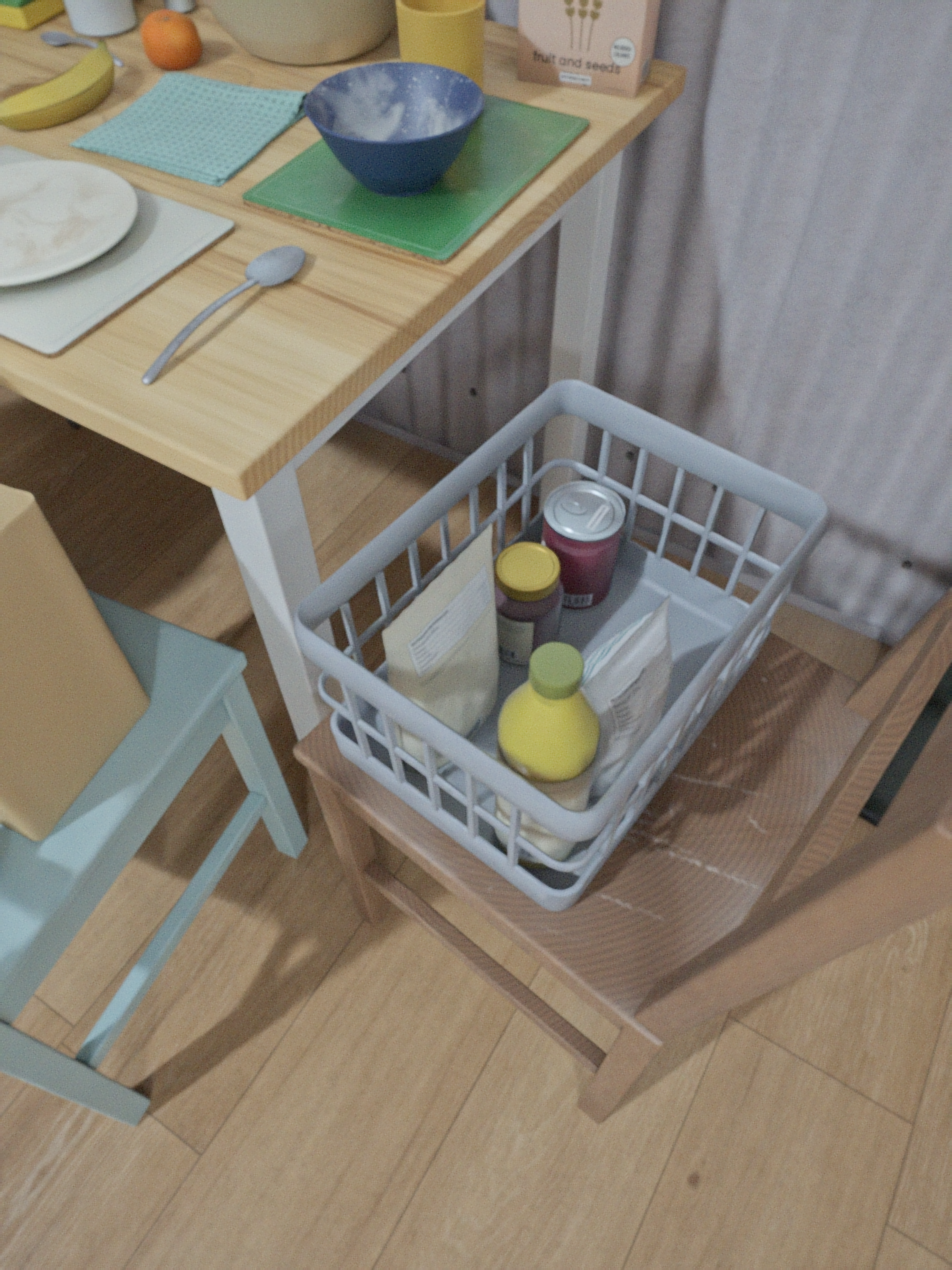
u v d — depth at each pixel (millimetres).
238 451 593
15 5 998
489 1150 999
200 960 1126
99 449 1701
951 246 966
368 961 1124
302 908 1165
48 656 675
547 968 749
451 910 1162
